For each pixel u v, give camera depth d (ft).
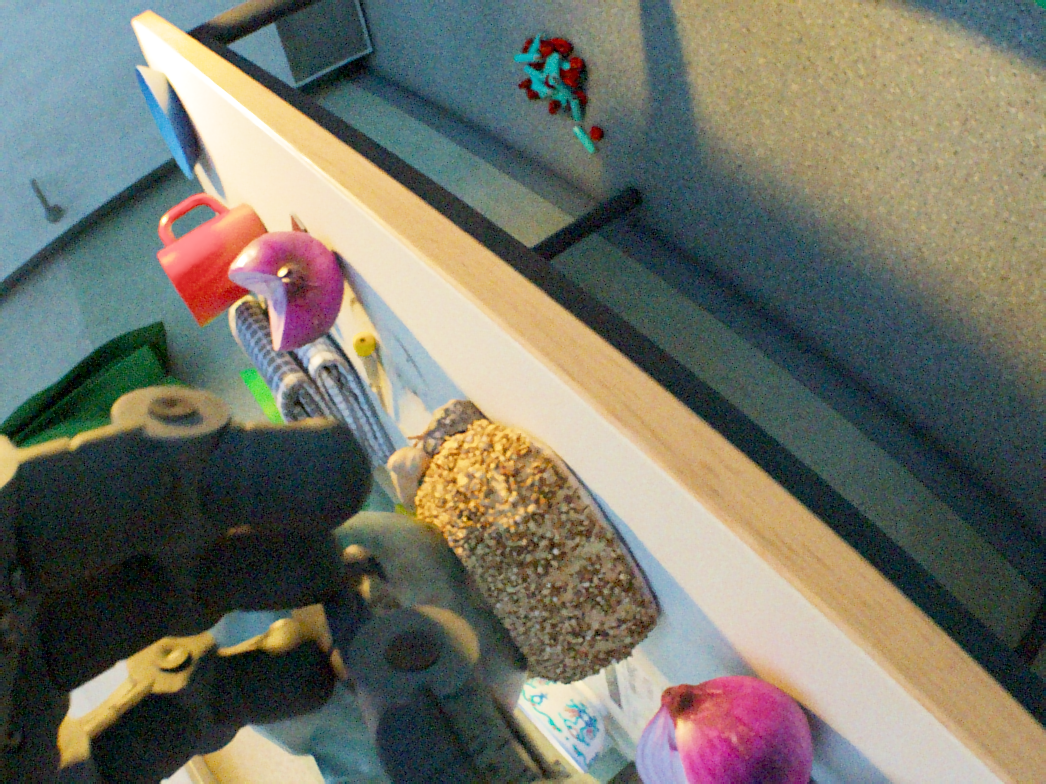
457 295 0.866
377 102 5.950
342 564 0.309
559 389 0.781
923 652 0.541
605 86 3.932
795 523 0.637
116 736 0.232
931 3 1.958
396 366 1.422
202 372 4.213
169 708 0.258
